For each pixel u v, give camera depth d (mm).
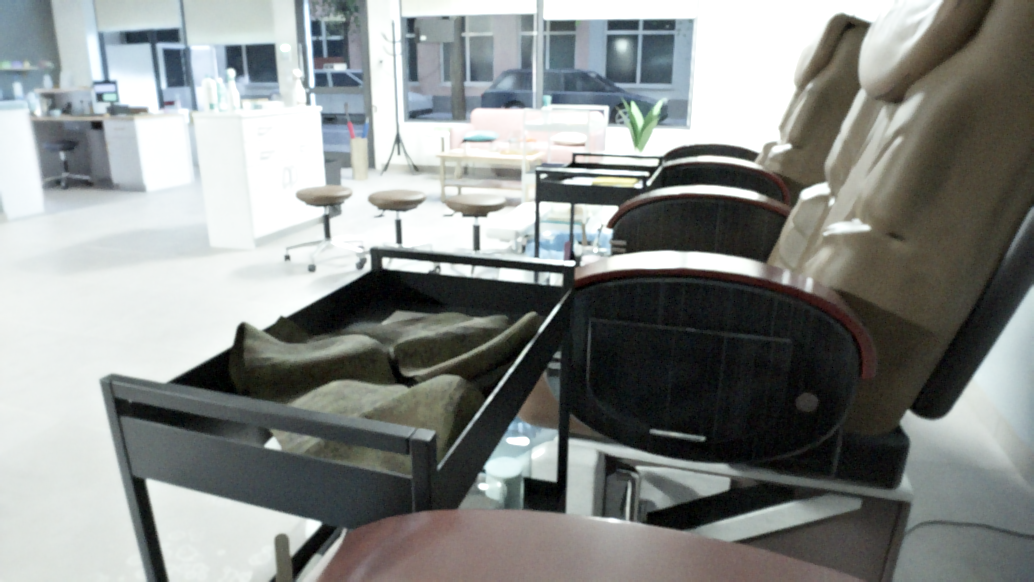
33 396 2321
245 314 3171
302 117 4687
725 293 954
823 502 1128
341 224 5116
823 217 1346
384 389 700
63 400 2297
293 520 1692
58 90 7127
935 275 959
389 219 5298
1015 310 967
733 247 1617
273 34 8228
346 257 4182
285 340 804
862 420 1048
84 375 2497
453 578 374
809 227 1384
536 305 954
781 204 1604
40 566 1494
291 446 586
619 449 1229
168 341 2837
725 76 6668
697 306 973
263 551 1576
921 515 1705
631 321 1011
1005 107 869
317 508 521
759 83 6591
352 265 4006
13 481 1817
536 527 409
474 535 411
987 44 860
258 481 532
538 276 1951
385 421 594
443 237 4711
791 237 1413
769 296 937
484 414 589
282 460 517
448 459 511
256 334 724
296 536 1632
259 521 1685
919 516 1702
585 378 1063
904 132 955
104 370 2544
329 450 573
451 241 4598
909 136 939
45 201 6136
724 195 1585
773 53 6469
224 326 3015
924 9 946
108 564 1512
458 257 955
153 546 612
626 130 7130
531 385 746
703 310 972
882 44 1100
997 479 1854
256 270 3895
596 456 1211
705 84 6749
